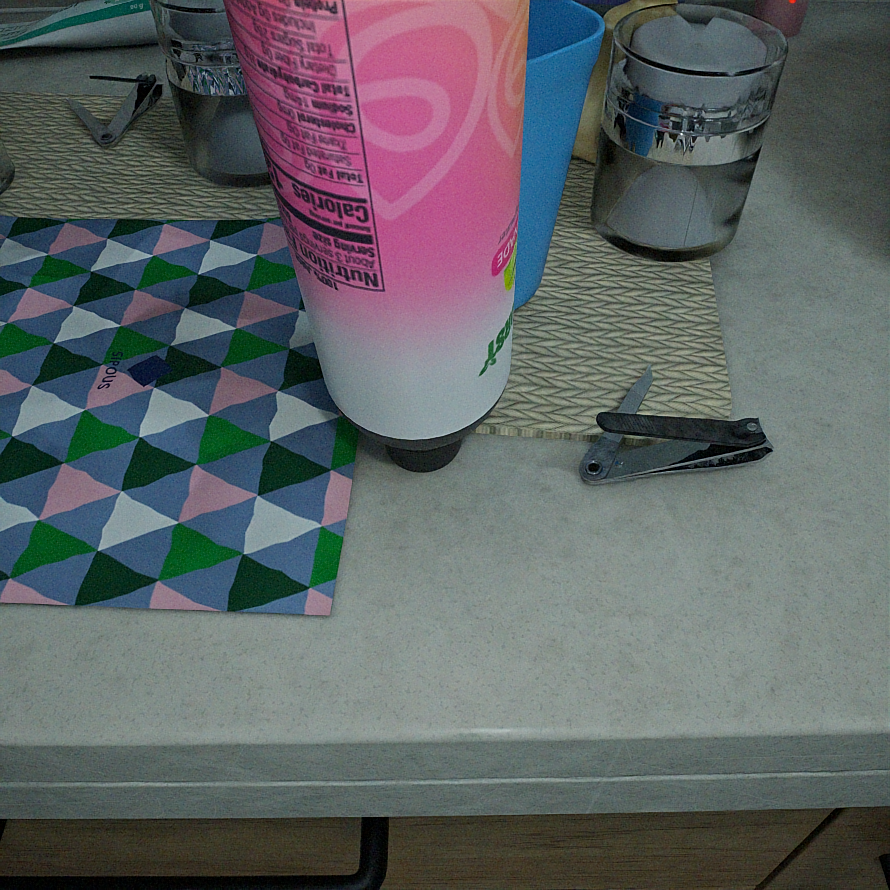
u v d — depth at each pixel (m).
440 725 0.213
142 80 0.412
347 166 0.147
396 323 0.183
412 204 0.154
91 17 0.470
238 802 0.243
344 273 0.172
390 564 0.245
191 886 0.283
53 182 0.382
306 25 0.125
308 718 0.214
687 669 0.222
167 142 0.405
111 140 0.397
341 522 0.254
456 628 0.231
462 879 0.392
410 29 0.125
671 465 0.260
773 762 0.225
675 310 0.316
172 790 0.236
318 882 0.284
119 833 0.338
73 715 0.215
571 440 0.277
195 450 0.272
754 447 0.258
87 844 0.349
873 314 0.320
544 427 0.277
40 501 0.260
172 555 0.246
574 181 0.378
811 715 0.213
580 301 0.320
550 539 0.251
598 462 0.263
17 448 0.274
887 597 0.236
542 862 0.373
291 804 0.245
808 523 0.254
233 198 0.371
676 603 0.236
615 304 0.319
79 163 0.393
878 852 0.371
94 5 0.473
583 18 0.260
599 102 0.379
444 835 0.343
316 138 0.144
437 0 0.123
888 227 0.359
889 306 0.323
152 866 0.373
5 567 0.243
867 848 0.366
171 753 0.216
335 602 0.237
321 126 0.141
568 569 0.244
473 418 0.225
